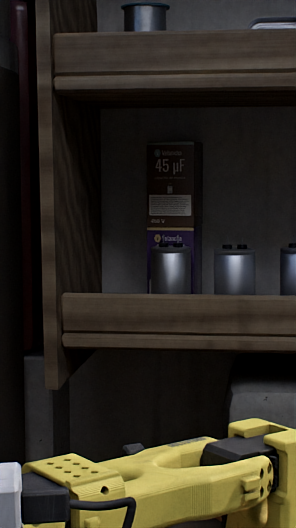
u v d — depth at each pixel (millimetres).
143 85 1005
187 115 1292
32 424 1256
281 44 982
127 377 1346
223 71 995
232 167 1298
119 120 1306
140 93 1025
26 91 1220
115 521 450
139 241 1326
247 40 986
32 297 1247
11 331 1145
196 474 480
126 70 1006
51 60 1015
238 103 1188
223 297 1043
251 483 489
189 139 1298
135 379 1345
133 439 1353
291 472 519
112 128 1309
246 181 1299
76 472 456
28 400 1253
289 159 1286
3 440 1114
